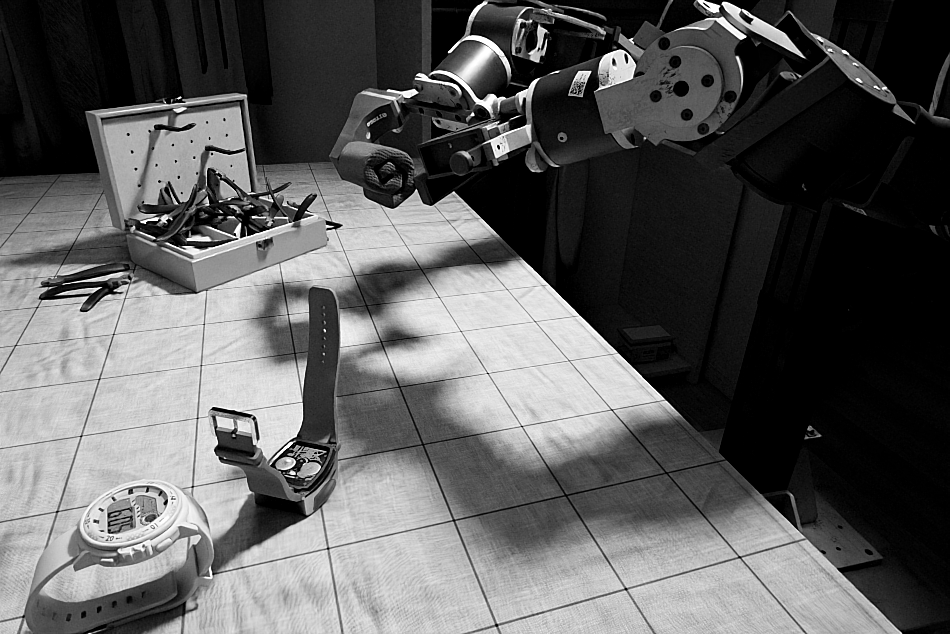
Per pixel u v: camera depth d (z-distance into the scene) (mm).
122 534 274
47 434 424
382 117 560
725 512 382
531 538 359
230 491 383
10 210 802
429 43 1282
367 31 1667
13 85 1074
